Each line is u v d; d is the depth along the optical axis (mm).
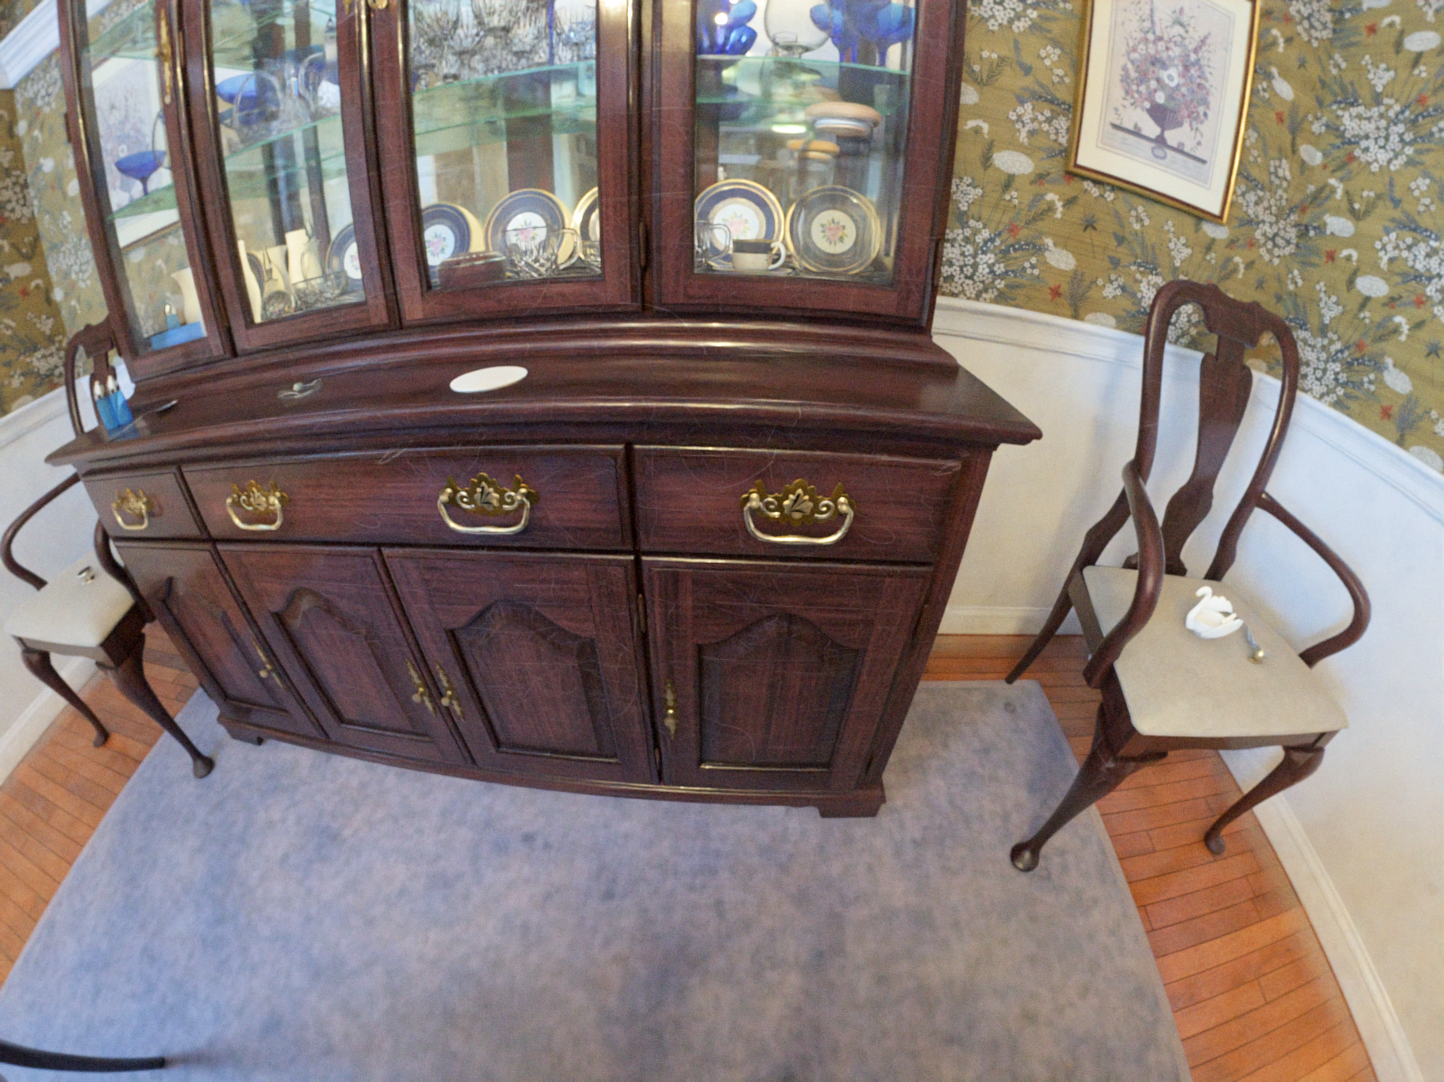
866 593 665
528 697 812
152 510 616
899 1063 624
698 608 688
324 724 917
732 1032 677
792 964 772
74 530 1045
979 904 841
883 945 793
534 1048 631
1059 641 1446
